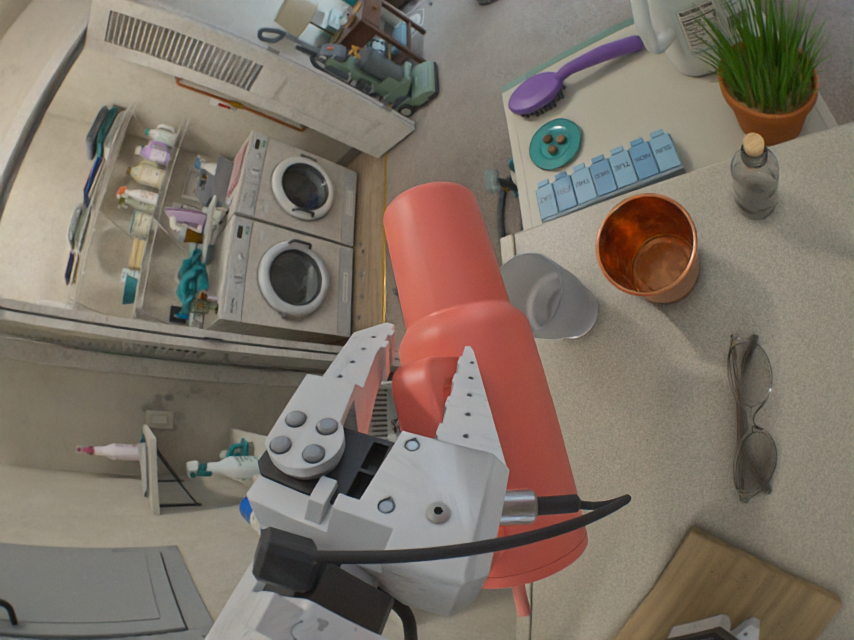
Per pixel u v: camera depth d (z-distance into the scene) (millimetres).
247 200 1960
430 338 186
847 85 602
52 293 1577
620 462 307
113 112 1685
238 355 1297
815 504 174
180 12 1158
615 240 292
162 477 1112
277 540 67
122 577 366
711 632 149
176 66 1414
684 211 227
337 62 1870
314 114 1979
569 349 366
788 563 175
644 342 311
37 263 1513
